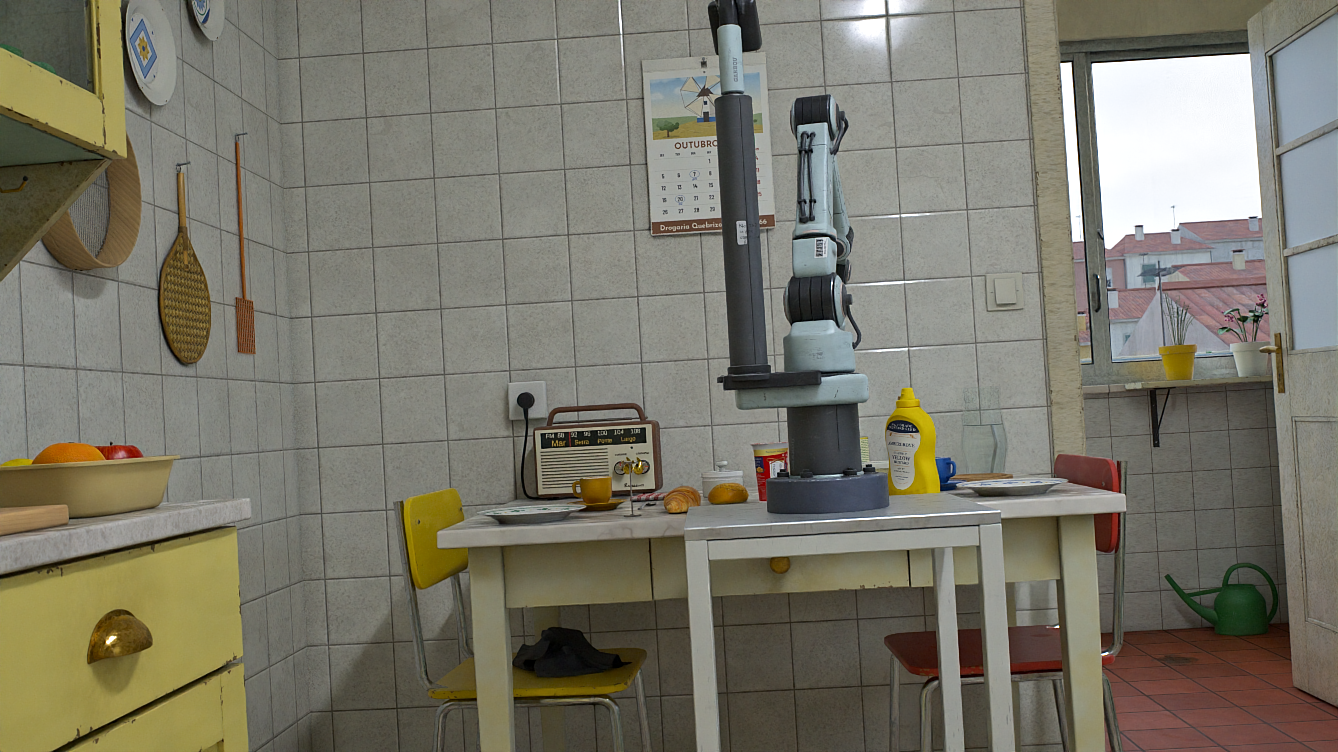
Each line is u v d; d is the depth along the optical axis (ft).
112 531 3.792
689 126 9.578
